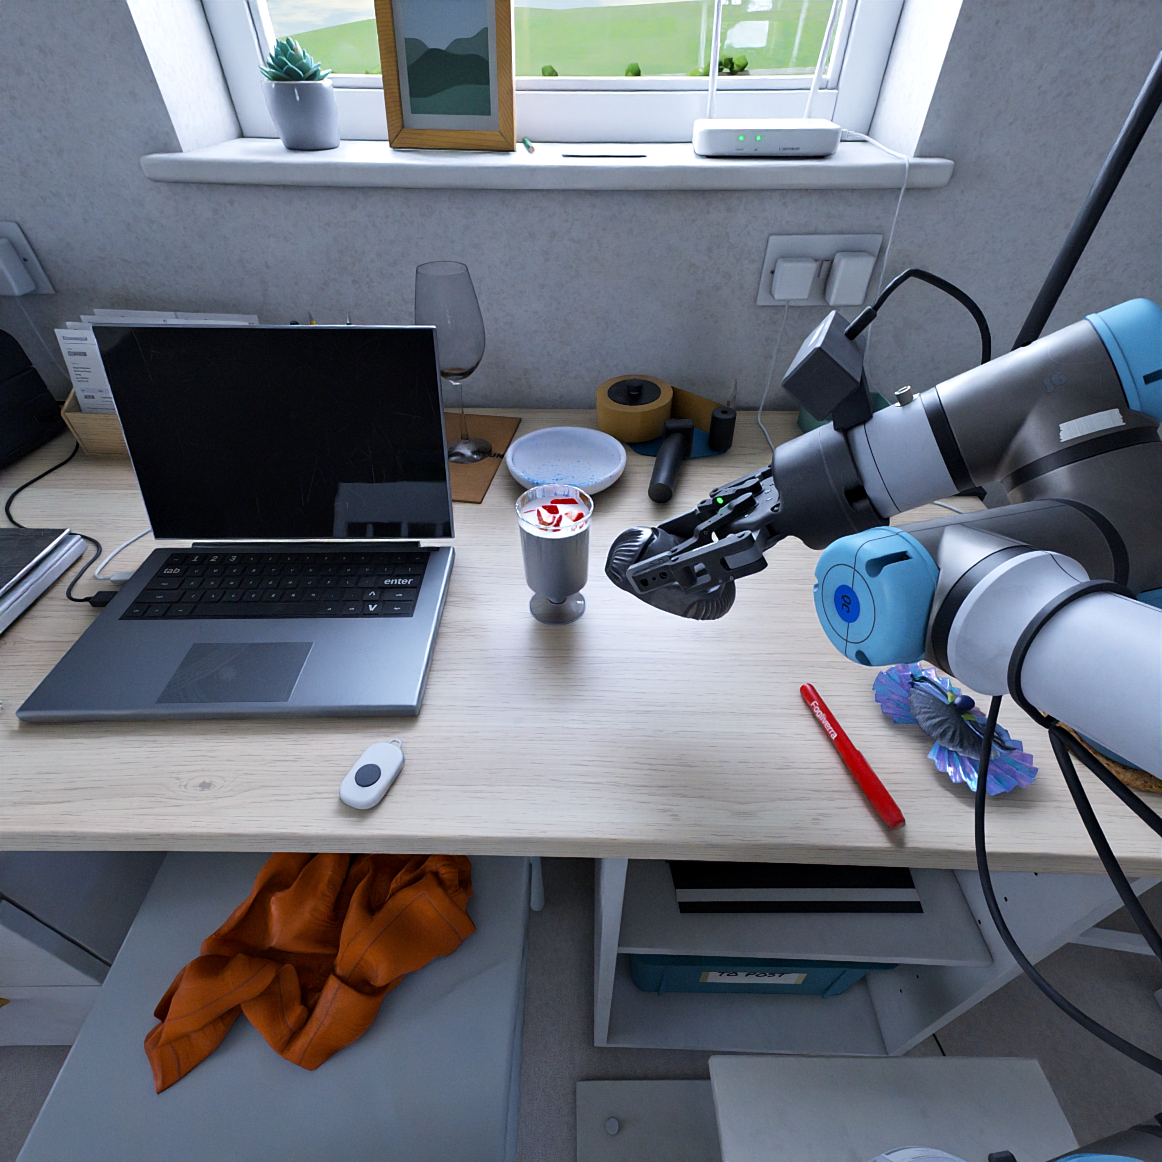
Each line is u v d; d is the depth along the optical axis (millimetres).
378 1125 531
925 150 731
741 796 450
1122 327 289
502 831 430
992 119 712
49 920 650
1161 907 1100
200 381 587
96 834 431
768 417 912
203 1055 562
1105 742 203
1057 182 751
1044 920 603
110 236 813
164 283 849
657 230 789
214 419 601
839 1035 922
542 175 724
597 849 433
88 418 781
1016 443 314
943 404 330
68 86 714
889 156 744
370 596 588
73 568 646
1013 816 440
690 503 740
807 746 482
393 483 627
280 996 582
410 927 608
